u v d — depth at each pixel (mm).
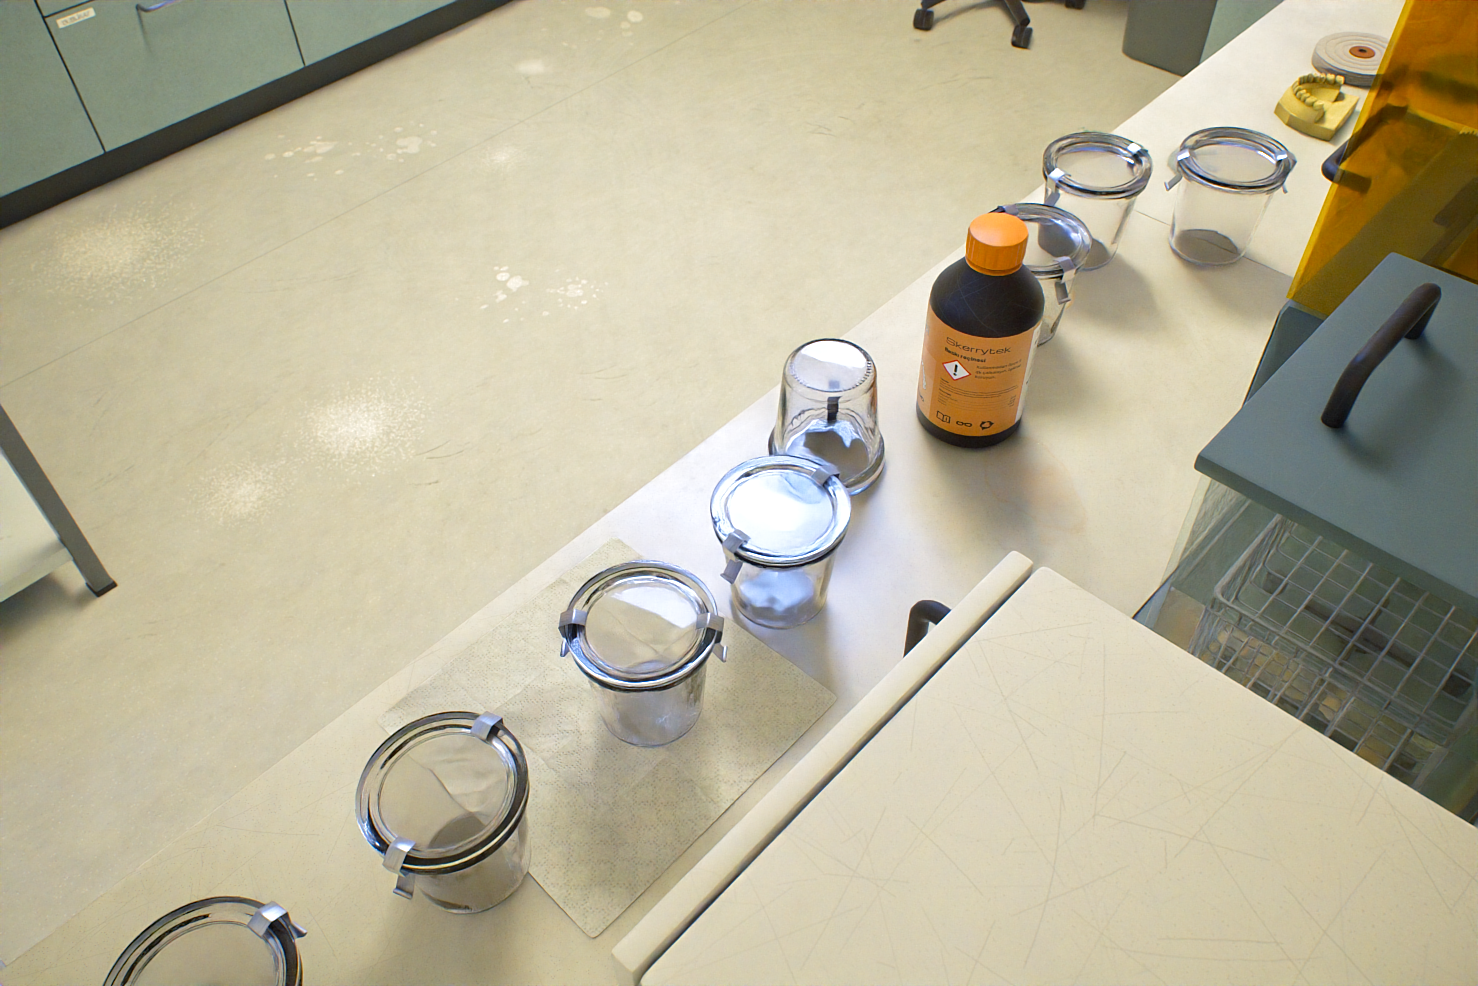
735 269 2550
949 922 417
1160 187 1152
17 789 1760
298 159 2852
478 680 790
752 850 438
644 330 2422
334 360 2374
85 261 2597
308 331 2434
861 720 472
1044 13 3271
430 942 676
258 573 2019
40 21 2469
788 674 789
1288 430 549
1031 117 2927
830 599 831
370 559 2035
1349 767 454
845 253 2581
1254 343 1001
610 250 2601
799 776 456
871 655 799
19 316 2476
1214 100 1253
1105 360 990
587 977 662
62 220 2697
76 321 2464
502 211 2703
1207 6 2886
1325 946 410
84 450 2218
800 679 786
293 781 744
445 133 2921
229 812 731
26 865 1682
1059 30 3208
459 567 2020
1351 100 1222
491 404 2284
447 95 3038
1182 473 905
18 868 1680
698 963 409
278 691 1863
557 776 742
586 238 2631
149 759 1788
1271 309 1029
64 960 674
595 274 2546
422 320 2453
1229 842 435
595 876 699
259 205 2729
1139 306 1035
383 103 3016
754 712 770
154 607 1975
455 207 2715
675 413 2260
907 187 2741
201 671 1890
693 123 2936
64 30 2509
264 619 1955
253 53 2823
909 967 407
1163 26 2989
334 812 730
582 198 2732
